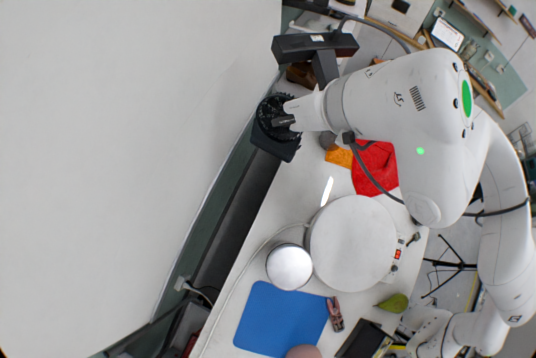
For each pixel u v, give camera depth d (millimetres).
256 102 647
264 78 612
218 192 911
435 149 90
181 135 328
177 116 294
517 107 682
